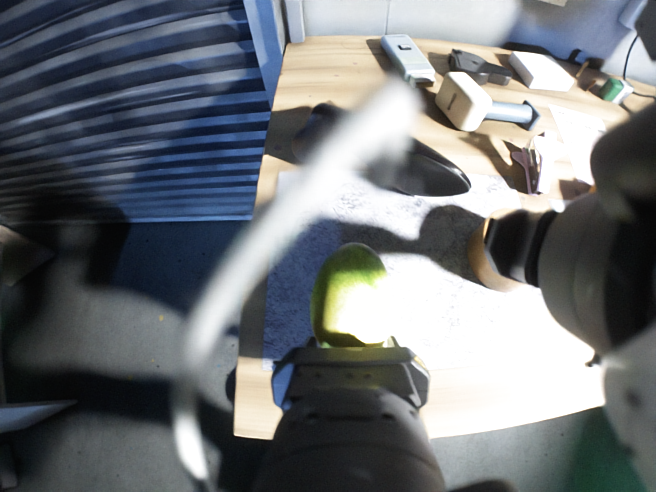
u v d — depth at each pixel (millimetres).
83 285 1203
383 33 571
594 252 84
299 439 100
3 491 709
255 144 862
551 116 452
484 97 370
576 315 97
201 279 1214
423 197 375
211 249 1274
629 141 58
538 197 375
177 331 1117
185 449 66
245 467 892
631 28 434
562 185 384
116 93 631
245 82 643
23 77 507
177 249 1278
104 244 1299
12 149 746
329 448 90
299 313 316
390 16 530
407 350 202
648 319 62
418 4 498
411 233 354
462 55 477
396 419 111
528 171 385
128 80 591
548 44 533
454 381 280
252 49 560
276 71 596
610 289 73
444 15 515
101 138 779
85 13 418
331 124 355
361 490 70
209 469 883
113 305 1162
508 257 189
